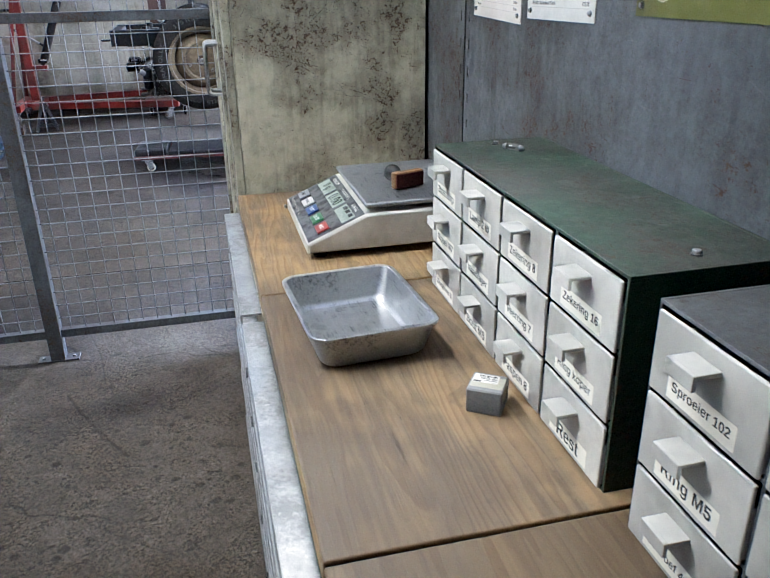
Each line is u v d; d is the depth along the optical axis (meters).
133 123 6.920
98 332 2.661
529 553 0.620
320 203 1.388
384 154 1.709
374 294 1.100
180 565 1.733
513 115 1.238
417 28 1.617
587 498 0.683
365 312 1.056
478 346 0.962
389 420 0.806
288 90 1.601
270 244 1.335
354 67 1.617
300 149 1.657
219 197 4.585
